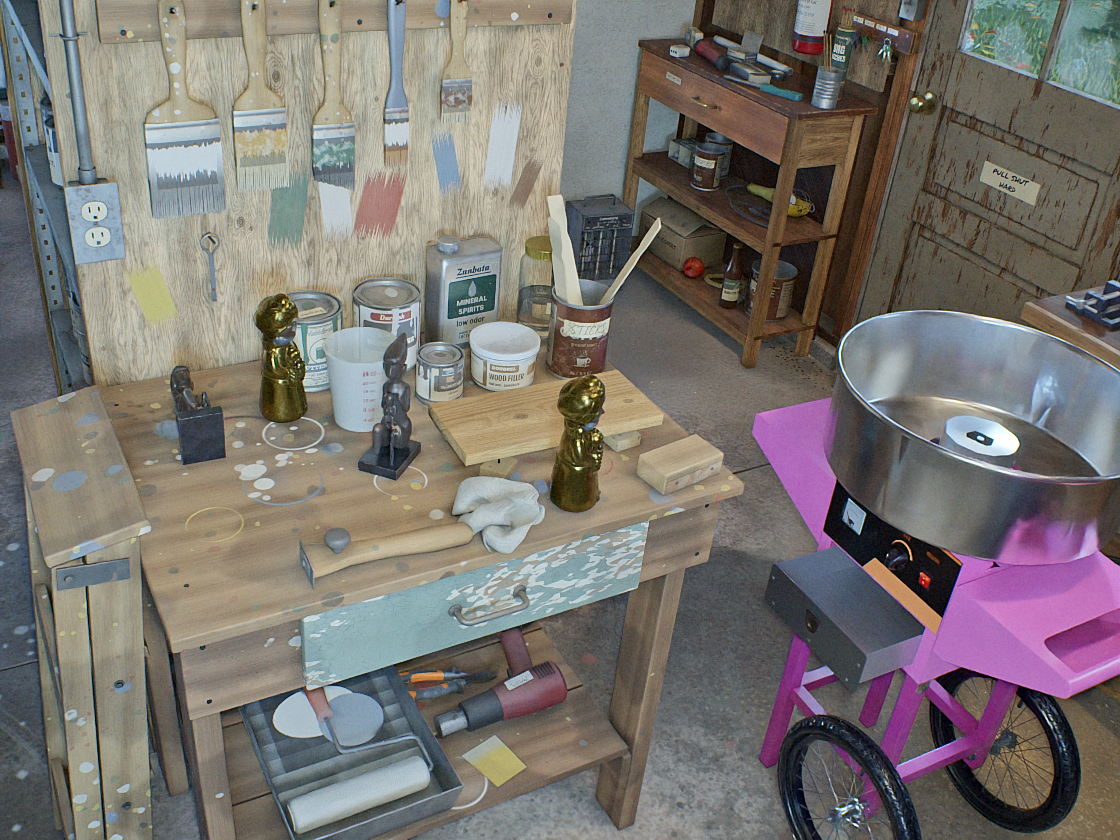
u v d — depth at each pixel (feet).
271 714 6.184
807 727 6.416
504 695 6.355
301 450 5.151
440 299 5.894
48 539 4.195
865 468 5.446
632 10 12.602
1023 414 6.412
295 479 4.953
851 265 11.796
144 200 5.115
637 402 5.424
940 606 5.575
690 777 7.203
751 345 11.917
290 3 4.922
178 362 5.627
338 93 5.156
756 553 9.305
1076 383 6.113
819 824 6.959
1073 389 6.136
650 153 13.401
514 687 6.377
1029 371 6.302
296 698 6.284
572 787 7.052
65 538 4.195
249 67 4.896
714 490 5.170
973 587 5.448
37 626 5.481
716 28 13.419
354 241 5.776
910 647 5.752
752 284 12.133
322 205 5.576
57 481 4.486
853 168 11.296
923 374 6.498
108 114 4.837
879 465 5.352
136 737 4.812
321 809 5.615
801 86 11.417
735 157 12.912
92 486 4.446
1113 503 5.138
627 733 6.414
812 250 12.067
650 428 5.588
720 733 7.553
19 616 7.883
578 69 12.654
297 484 4.922
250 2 4.752
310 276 5.753
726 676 8.030
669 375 11.802
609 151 13.458
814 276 11.940
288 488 4.891
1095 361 5.987
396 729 6.266
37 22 6.139
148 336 5.472
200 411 4.865
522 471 5.165
